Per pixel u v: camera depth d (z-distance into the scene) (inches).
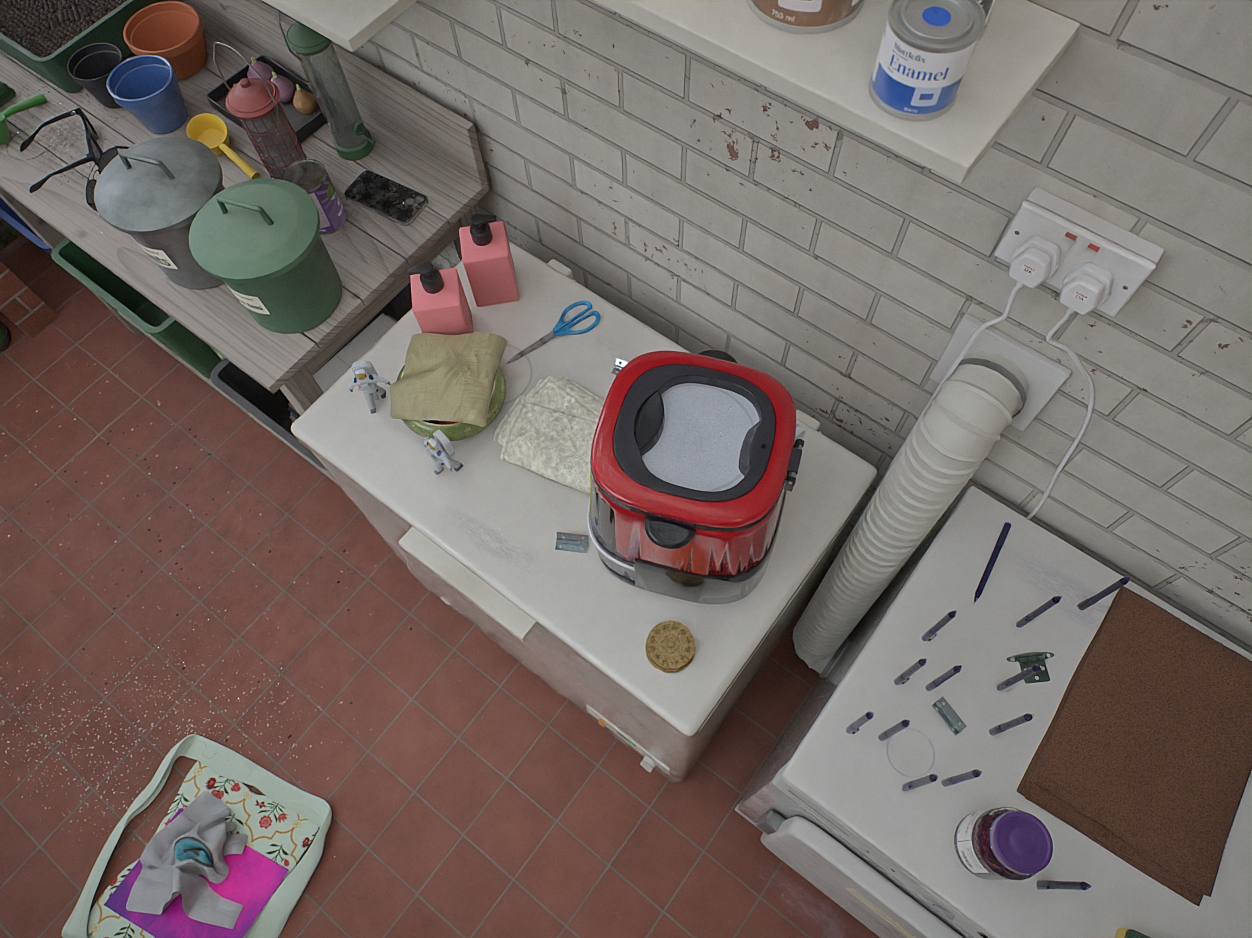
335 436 56.30
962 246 40.89
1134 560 50.72
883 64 27.29
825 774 46.77
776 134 42.97
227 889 73.87
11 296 95.80
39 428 95.60
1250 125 28.98
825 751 47.27
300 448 75.41
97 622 85.99
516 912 74.16
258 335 58.39
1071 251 35.72
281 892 74.05
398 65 60.76
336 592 86.74
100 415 96.13
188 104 67.89
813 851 52.18
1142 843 44.13
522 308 60.26
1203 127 29.98
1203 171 31.13
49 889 75.76
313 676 83.20
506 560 52.39
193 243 52.59
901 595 50.93
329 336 58.75
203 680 83.28
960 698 48.30
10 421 96.07
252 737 80.90
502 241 56.42
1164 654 48.25
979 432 43.39
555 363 58.28
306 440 56.42
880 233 43.62
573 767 79.10
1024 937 43.27
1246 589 46.50
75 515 91.01
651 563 46.53
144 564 88.49
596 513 45.38
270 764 79.83
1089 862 44.64
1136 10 28.52
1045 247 35.86
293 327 57.59
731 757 79.16
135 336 100.54
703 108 44.83
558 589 51.54
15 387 97.95
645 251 58.84
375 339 88.14
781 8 29.40
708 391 44.15
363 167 64.87
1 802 78.94
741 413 43.56
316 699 82.26
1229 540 44.50
